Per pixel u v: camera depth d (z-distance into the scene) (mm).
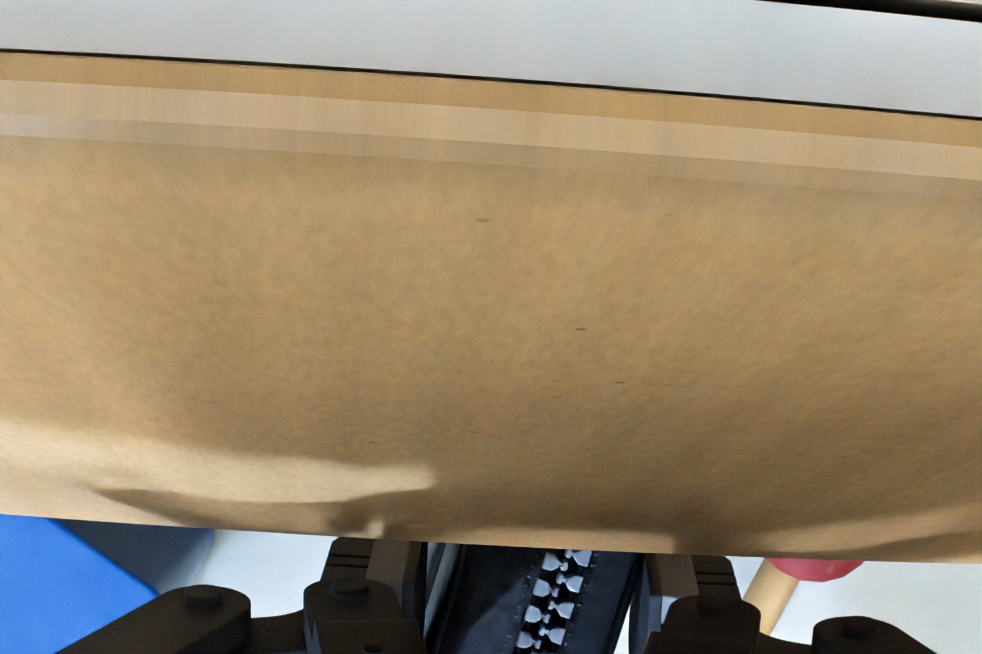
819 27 95
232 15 93
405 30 94
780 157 84
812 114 85
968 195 86
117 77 82
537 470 180
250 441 171
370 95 83
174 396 149
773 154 84
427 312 113
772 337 116
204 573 414
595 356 125
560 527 221
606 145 83
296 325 119
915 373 126
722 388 135
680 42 95
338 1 94
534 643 260
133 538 340
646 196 87
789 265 97
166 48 93
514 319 114
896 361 122
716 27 95
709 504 199
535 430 157
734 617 239
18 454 186
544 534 228
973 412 140
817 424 148
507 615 261
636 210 89
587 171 85
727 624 237
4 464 193
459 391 140
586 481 186
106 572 313
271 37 94
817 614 423
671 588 252
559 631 259
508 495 198
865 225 90
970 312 106
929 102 96
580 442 163
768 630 406
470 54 94
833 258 96
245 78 83
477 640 261
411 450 171
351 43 94
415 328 118
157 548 346
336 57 94
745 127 84
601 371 130
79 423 165
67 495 215
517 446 167
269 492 204
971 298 103
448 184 87
